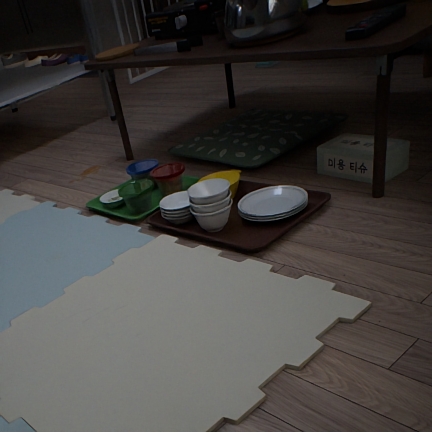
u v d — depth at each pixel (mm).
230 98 2096
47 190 1853
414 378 771
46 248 1432
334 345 868
